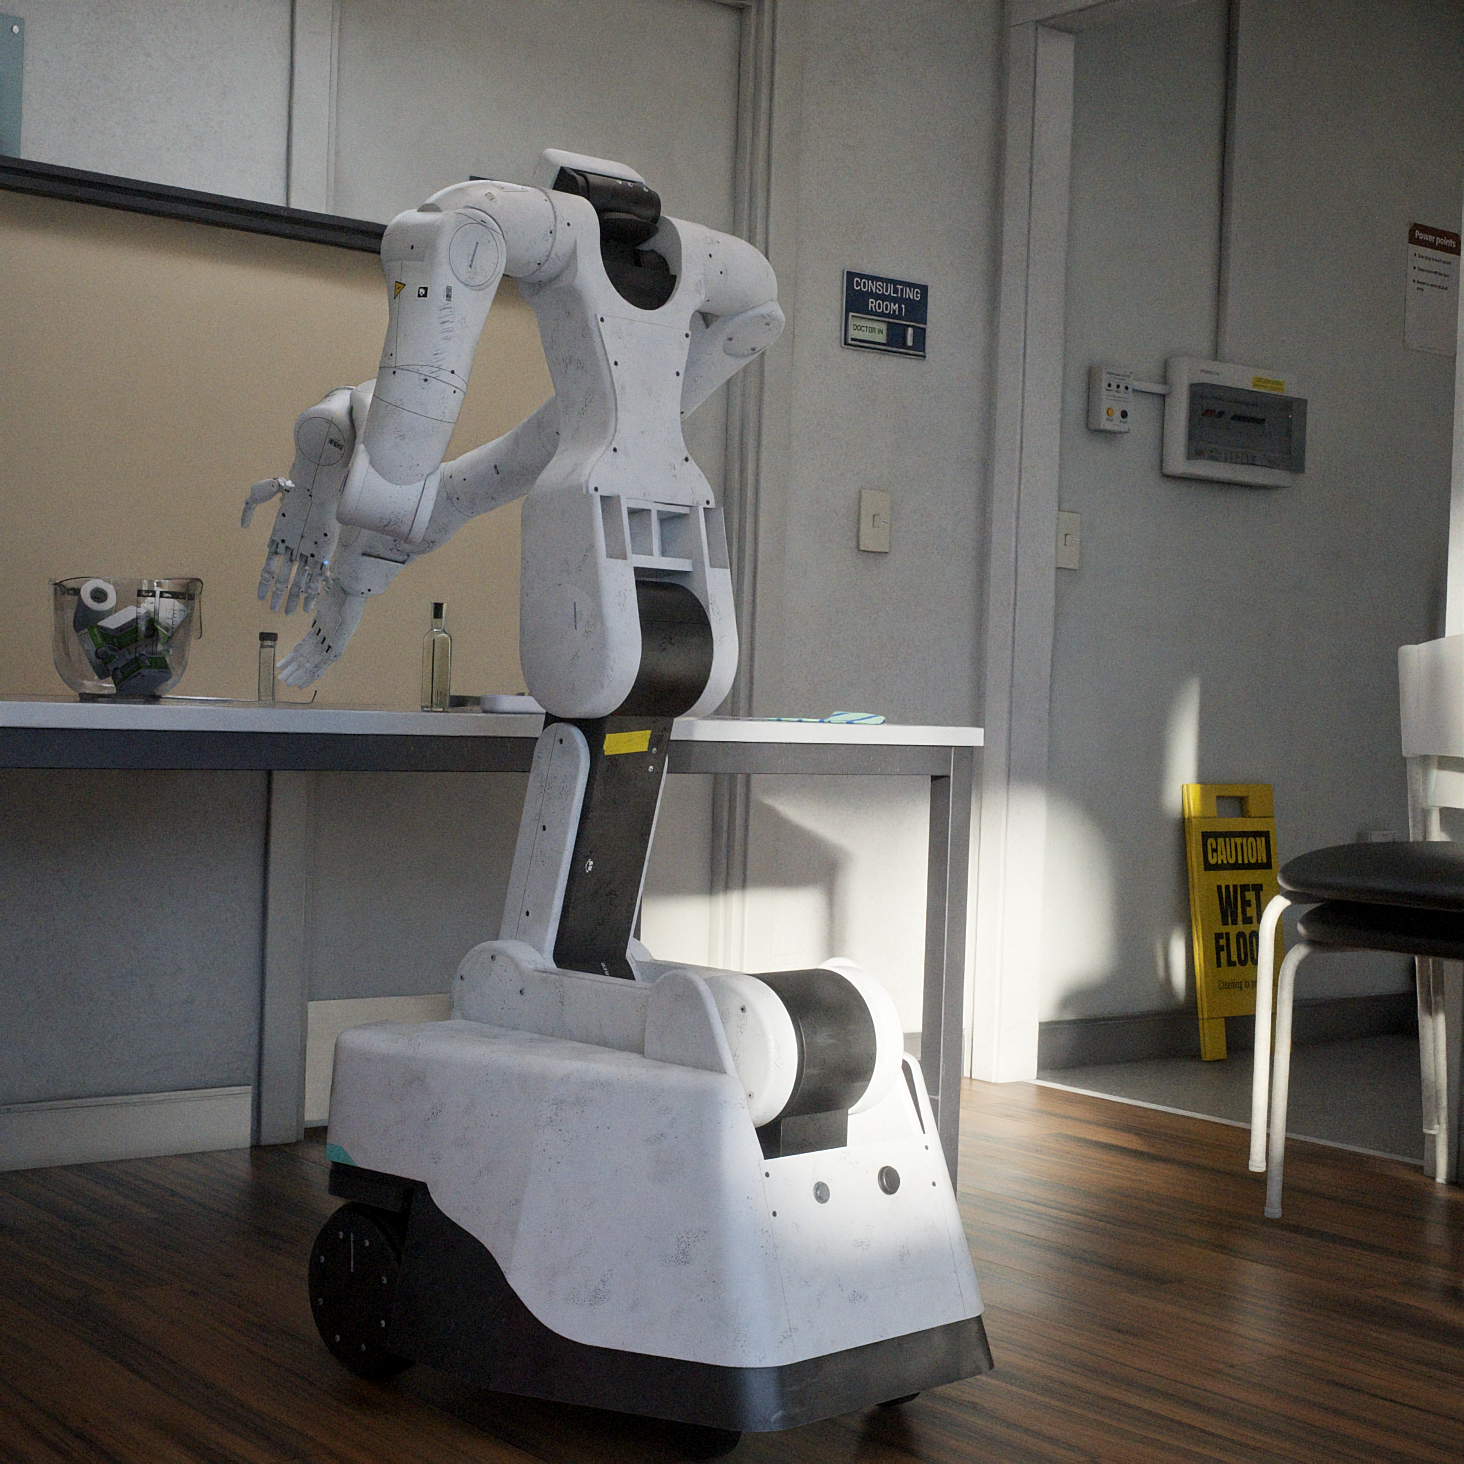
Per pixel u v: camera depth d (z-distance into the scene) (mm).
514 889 2652
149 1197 3398
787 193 4395
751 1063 2337
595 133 4213
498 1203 2364
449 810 4076
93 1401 2436
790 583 4453
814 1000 2389
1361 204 5462
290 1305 2837
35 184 3290
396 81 3962
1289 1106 4541
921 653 4665
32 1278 2921
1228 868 5177
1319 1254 3298
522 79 4115
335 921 3947
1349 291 5446
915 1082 2484
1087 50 4892
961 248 4693
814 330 4468
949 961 3405
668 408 2622
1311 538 5393
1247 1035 5300
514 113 4107
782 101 4380
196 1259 3046
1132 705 5045
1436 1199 3706
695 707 2628
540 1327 2314
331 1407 2444
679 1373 2250
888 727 3295
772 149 4373
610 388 2570
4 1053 3548
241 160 3734
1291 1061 5134
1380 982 5609
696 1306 2253
